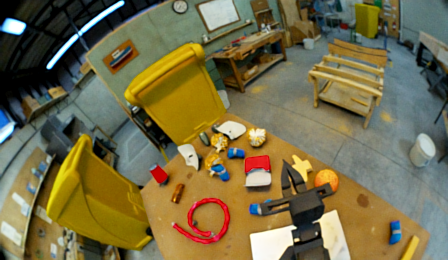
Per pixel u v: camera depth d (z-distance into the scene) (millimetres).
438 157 501
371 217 342
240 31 2779
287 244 421
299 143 1593
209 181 746
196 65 1292
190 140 1775
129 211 1199
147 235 1343
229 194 660
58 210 507
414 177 678
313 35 3336
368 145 1192
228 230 547
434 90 809
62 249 545
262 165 656
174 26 1948
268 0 2700
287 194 258
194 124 1692
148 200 800
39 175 724
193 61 1254
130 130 3844
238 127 920
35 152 817
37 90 1101
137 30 1599
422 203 477
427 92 928
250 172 694
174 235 598
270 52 3634
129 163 2669
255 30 2989
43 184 781
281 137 1743
